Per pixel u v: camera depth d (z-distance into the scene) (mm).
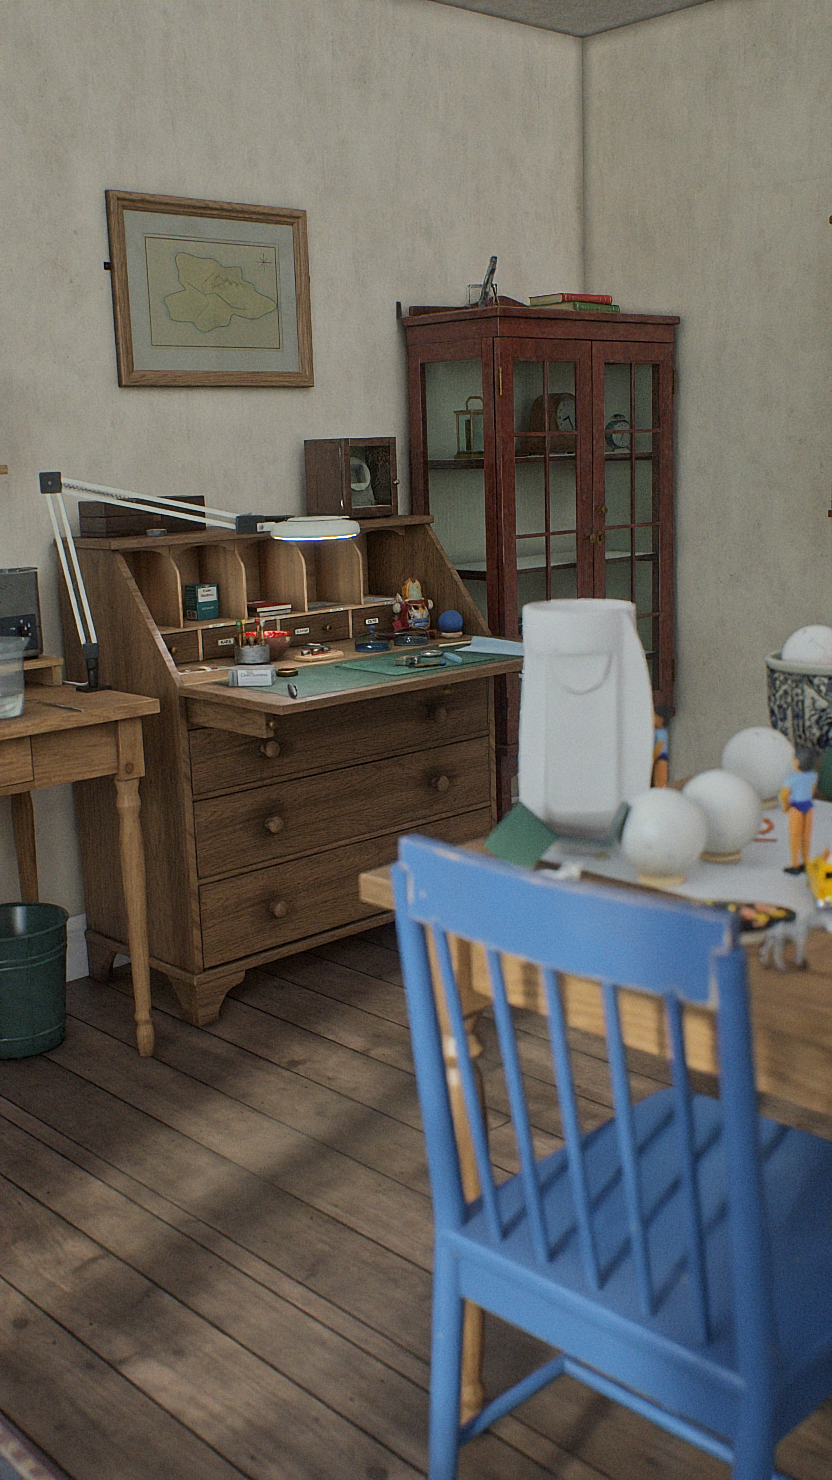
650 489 4441
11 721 2732
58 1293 2211
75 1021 3266
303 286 3748
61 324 3316
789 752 1931
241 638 3256
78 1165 2609
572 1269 1418
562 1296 1385
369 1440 1862
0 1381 2005
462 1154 1766
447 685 3160
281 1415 1916
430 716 3593
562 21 4180
